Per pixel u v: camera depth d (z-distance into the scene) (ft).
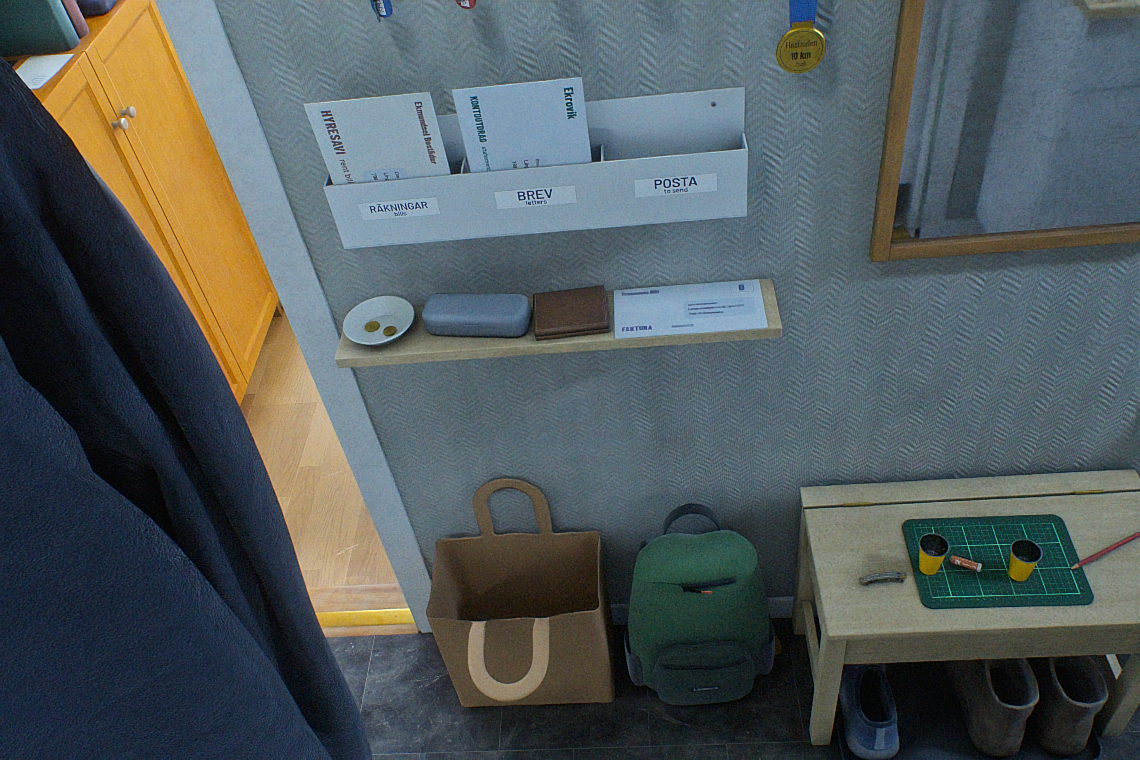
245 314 9.114
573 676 6.382
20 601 1.322
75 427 1.323
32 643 1.363
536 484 5.973
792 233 4.611
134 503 1.472
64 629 1.388
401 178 4.269
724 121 4.189
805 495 5.812
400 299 4.887
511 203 4.336
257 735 1.723
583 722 6.539
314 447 8.676
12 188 1.103
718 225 4.588
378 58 4.033
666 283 4.841
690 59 4.008
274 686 1.748
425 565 6.575
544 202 4.329
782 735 6.320
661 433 5.622
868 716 6.235
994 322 4.975
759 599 5.959
